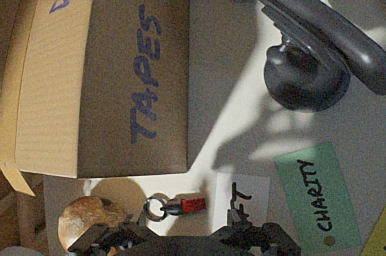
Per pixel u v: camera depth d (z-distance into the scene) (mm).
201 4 344
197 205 306
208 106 324
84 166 225
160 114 297
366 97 240
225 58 319
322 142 258
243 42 310
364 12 245
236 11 318
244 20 312
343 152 247
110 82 250
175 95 317
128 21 269
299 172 264
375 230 220
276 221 270
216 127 316
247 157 294
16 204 522
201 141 323
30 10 299
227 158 305
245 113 300
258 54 300
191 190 323
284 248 179
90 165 229
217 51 325
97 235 204
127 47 267
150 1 294
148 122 283
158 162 291
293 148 271
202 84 331
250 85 301
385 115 230
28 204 491
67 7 257
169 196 337
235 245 207
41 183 573
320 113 261
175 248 135
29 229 483
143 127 278
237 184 294
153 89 291
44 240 552
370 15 242
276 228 216
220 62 322
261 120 291
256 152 290
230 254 141
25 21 300
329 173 249
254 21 305
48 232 456
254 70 300
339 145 249
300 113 271
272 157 281
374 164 231
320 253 243
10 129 283
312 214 252
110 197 385
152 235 196
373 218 224
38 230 535
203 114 326
